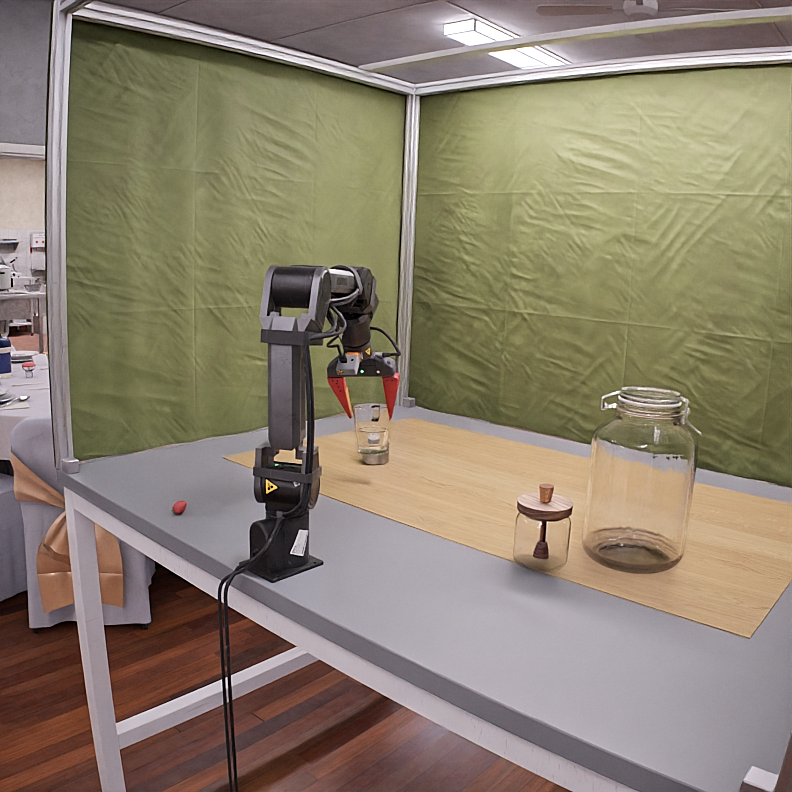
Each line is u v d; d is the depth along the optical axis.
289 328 0.989
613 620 0.935
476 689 0.773
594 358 1.827
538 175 1.879
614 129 1.711
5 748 1.794
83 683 2.160
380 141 2.052
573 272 1.848
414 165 2.120
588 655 0.847
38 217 11.103
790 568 1.092
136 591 2.507
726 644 0.866
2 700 2.010
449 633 0.896
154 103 1.519
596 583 1.044
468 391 2.120
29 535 2.393
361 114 1.973
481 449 1.775
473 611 0.956
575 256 1.839
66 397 1.442
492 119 1.947
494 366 2.047
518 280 1.957
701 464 1.674
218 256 1.712
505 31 5.843
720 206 1.564
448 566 1.098
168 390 1.676
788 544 1.194
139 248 1.555
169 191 1.586
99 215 1.472
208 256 1.697
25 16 4.738
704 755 0.650
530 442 1.867
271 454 1.045
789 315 1.497
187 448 1.679
